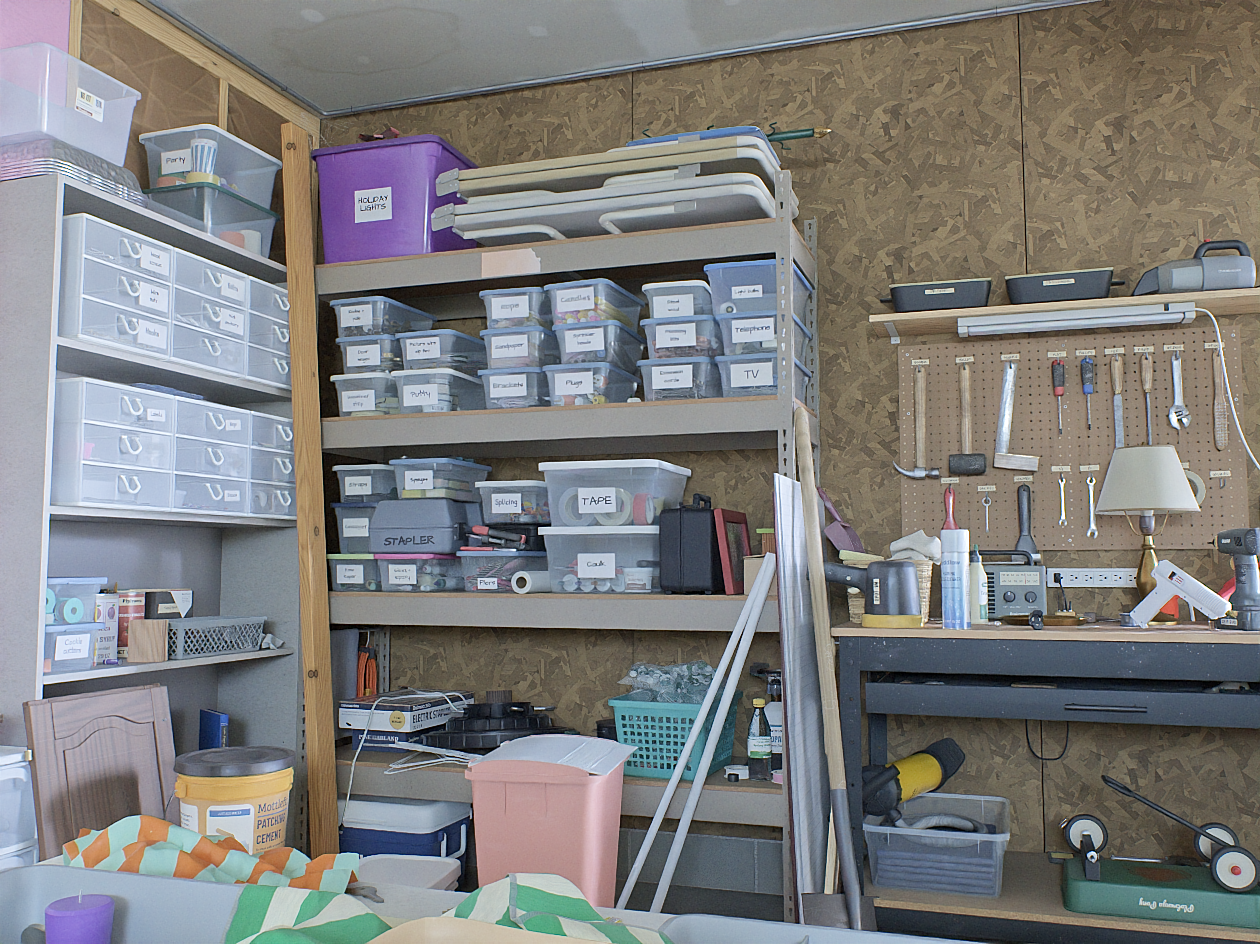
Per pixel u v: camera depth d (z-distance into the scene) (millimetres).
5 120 2609
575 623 3115
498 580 3281
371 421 3382
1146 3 3210
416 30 3437
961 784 3207
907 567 2711
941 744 3129
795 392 3186
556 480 3322
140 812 2535
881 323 3186
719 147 2919
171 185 3232
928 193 3371
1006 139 3309
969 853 2711
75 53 3026
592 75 3708
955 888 2676
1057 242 3239
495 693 3432
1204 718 2421
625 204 2983
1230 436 3030
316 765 3204
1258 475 3021
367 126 4048
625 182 3024
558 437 3176
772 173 3039
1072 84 3260
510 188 3214
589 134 3755
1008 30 3332
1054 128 3266
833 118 3485
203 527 3442
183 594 3193
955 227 3337
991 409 3239
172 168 3212
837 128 3479
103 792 2448
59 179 2583
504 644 3709
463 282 3661
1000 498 3212
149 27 3295
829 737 2577
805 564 2967
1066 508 3152
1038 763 3145
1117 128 3209
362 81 3800
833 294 3442
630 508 3147
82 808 2386
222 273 3137
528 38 3491
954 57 3378
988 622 2940
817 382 3375
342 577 3434
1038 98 3288
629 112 3714
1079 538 3134
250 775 2329
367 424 3385
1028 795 3147
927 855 2708
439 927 324
